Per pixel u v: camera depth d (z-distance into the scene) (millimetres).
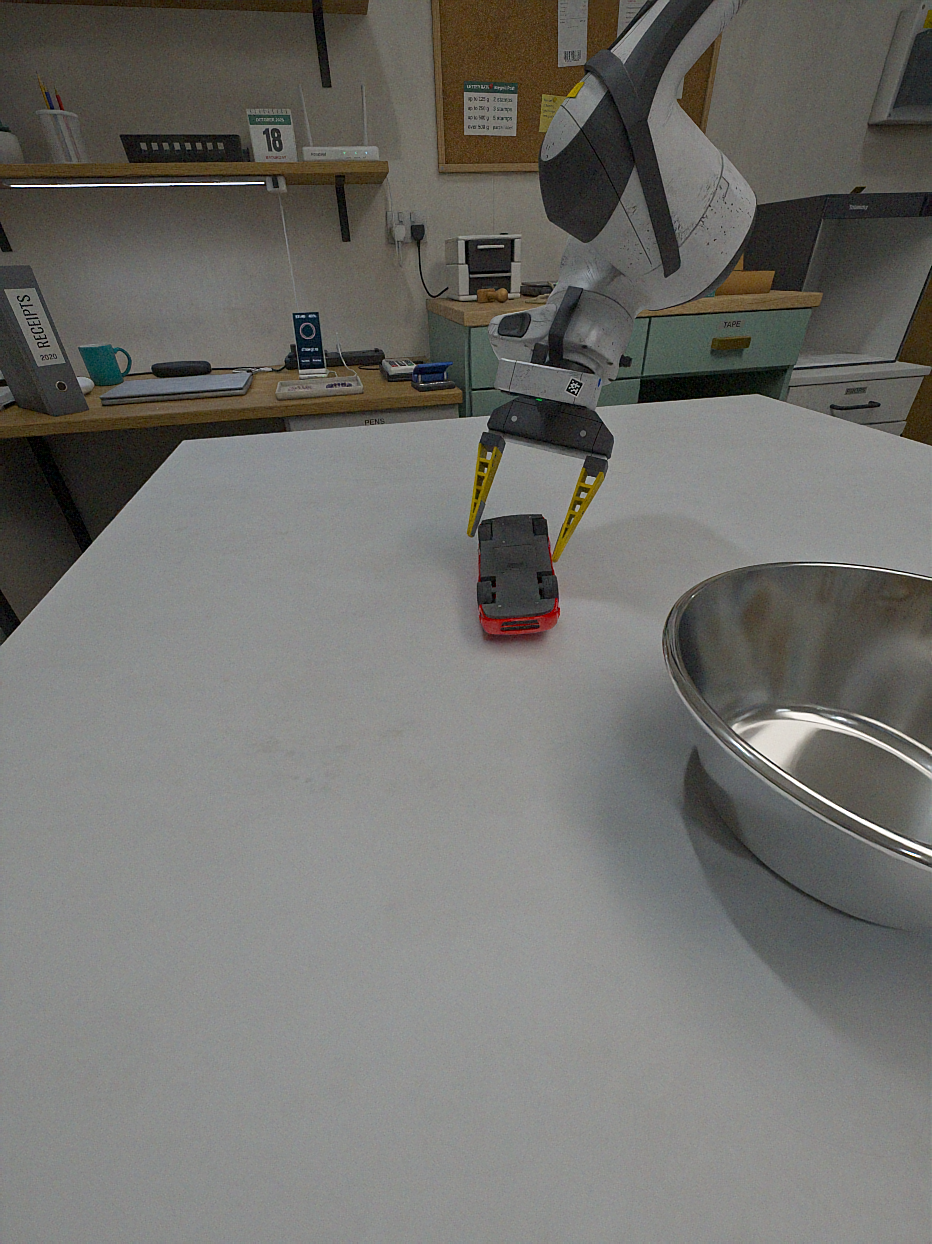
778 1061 220
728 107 1543
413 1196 192
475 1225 185
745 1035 228
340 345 1602
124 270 1473
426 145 1455
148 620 516
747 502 713
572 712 393
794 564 355
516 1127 206
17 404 1234
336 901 281
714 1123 205
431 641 473
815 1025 230
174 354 1603
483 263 1392
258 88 1332
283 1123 209
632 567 574
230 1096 216
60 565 1728
